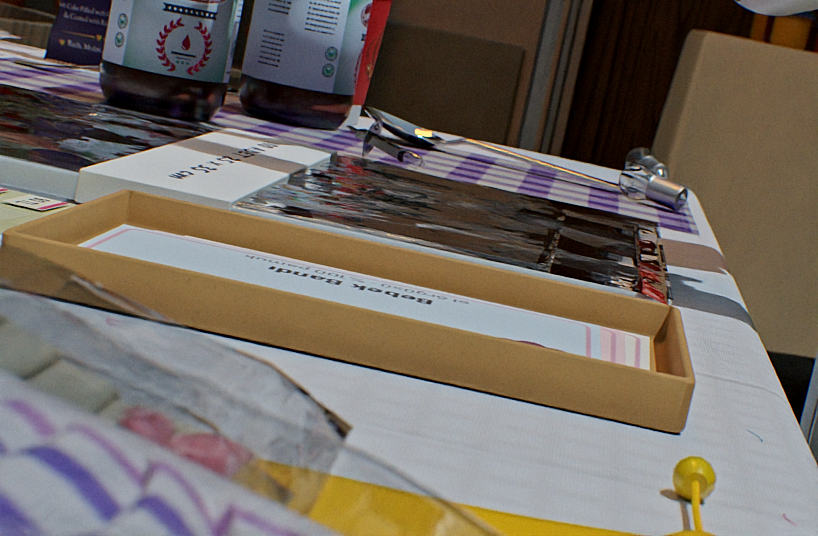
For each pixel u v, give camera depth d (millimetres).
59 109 879
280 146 894
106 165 698
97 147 763
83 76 1201
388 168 913
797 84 3227
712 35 3239
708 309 734
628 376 488
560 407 492
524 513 386
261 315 497
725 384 579
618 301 613
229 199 673
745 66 3237
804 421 739
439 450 423
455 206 811
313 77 1140
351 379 479
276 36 1138
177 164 744
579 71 4913
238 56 4876
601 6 4882
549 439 455
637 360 558
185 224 626
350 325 494
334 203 738
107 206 600
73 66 1178
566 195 1062
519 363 490
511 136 4859
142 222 627
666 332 612
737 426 518
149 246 572
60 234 552
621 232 840
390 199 788
